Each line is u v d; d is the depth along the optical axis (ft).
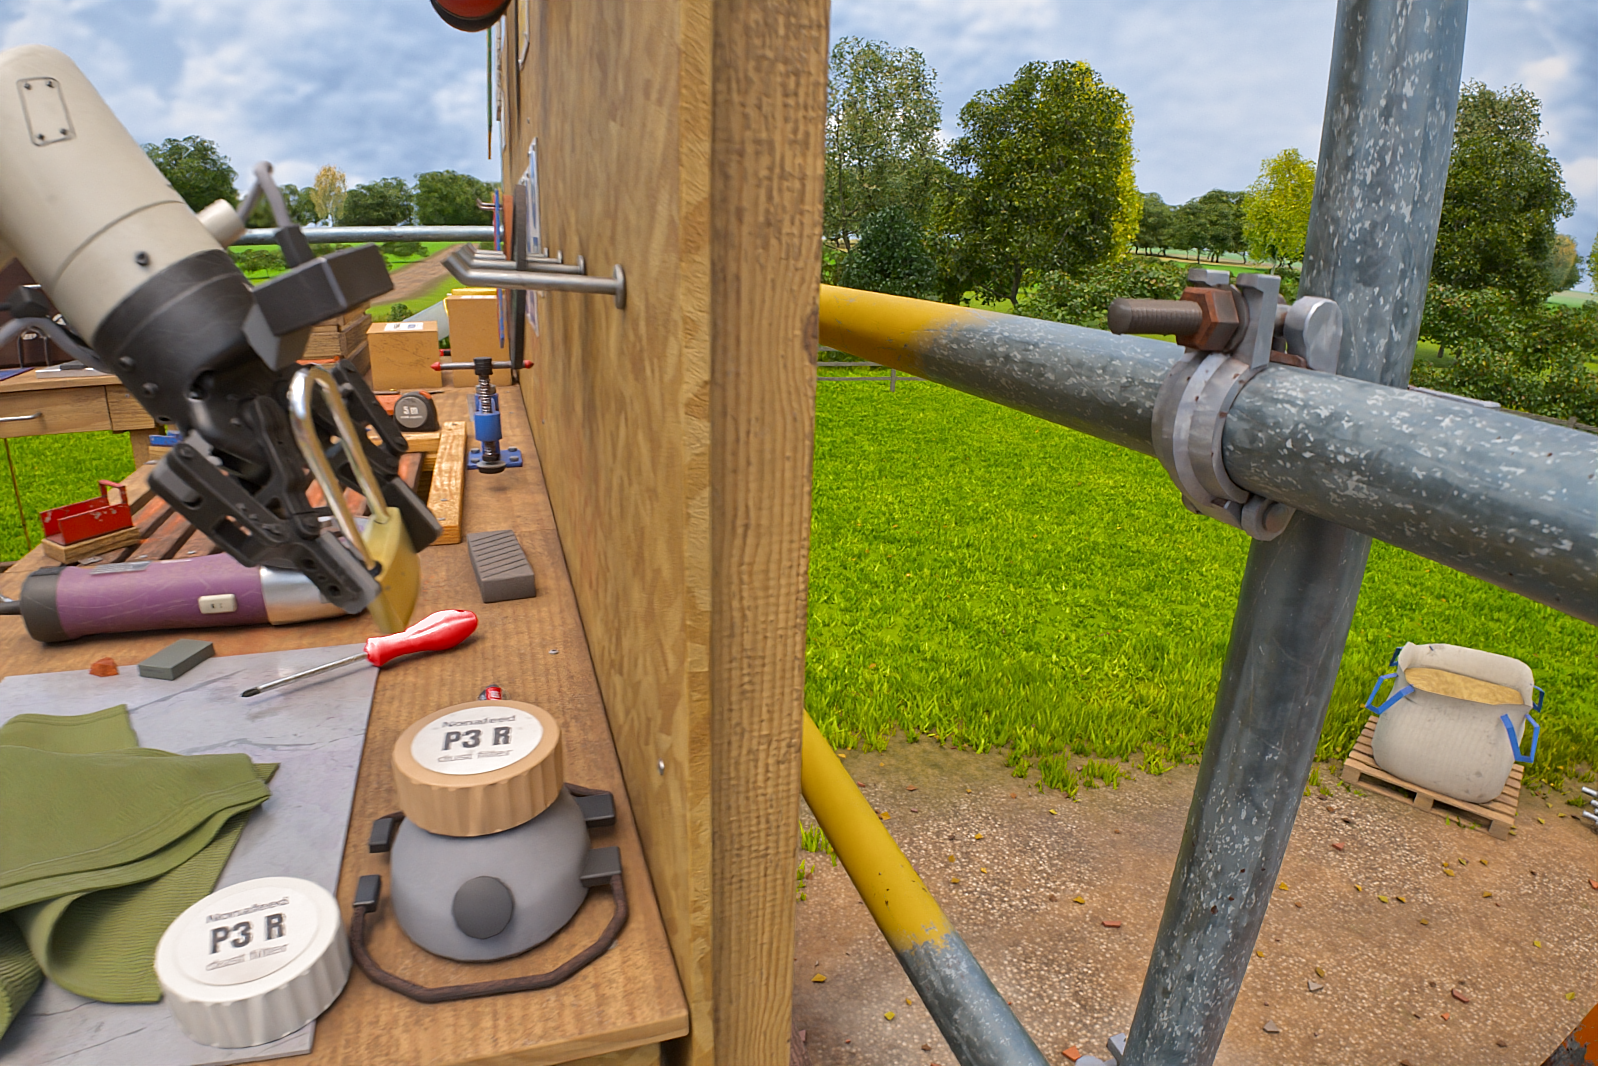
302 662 2.302
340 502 1.213
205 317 1.169
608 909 1.515
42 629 2.262
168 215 1.164
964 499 42.399
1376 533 0.850
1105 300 131.327
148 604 2.352
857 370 84.473
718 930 1.362
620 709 1.871
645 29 1.038
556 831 1.484
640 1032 1.296
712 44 0.887
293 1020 1.195
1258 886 1.301
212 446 1.202
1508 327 122.957
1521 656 27.196
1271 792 1.240
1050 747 21.479
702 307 0.970
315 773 1.829
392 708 2.125
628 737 1.774
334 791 1.774
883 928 2.126
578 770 1.912
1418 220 0.970
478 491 3.924
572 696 2.217
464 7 2.265
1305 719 1.198
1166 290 130.123
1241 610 1.233
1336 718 22.949
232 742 1.918
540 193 3.000
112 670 2.168
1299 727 1.202
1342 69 0.977
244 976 1.175
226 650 2.368
